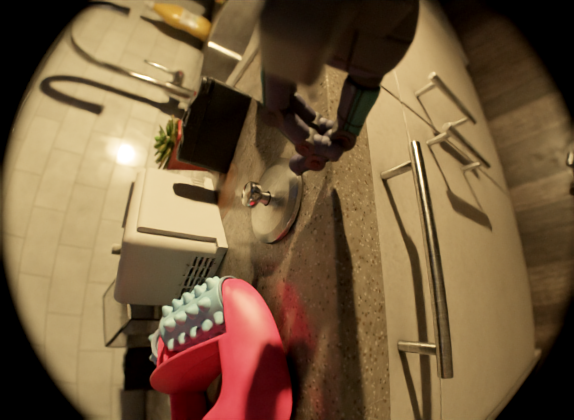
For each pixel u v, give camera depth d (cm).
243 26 72.1
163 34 79.4
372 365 12.9
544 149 70.6
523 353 44.6
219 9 76.3
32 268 45.9
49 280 47.5
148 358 43.6
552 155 68.3
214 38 75.0
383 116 29.8
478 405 27.5
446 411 22.8
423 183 21.8
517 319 45.1
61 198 52.8
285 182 17.8
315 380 12.8
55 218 51.1
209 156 29.5
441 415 22.3
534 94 74.1
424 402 21.0
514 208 76.2
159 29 78.9
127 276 23.6
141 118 68.8
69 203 53.6
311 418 12.4
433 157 36.1
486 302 35.5
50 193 51.5
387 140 28.7
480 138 61.2
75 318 48.8
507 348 38.0
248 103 29.3
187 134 27.5
